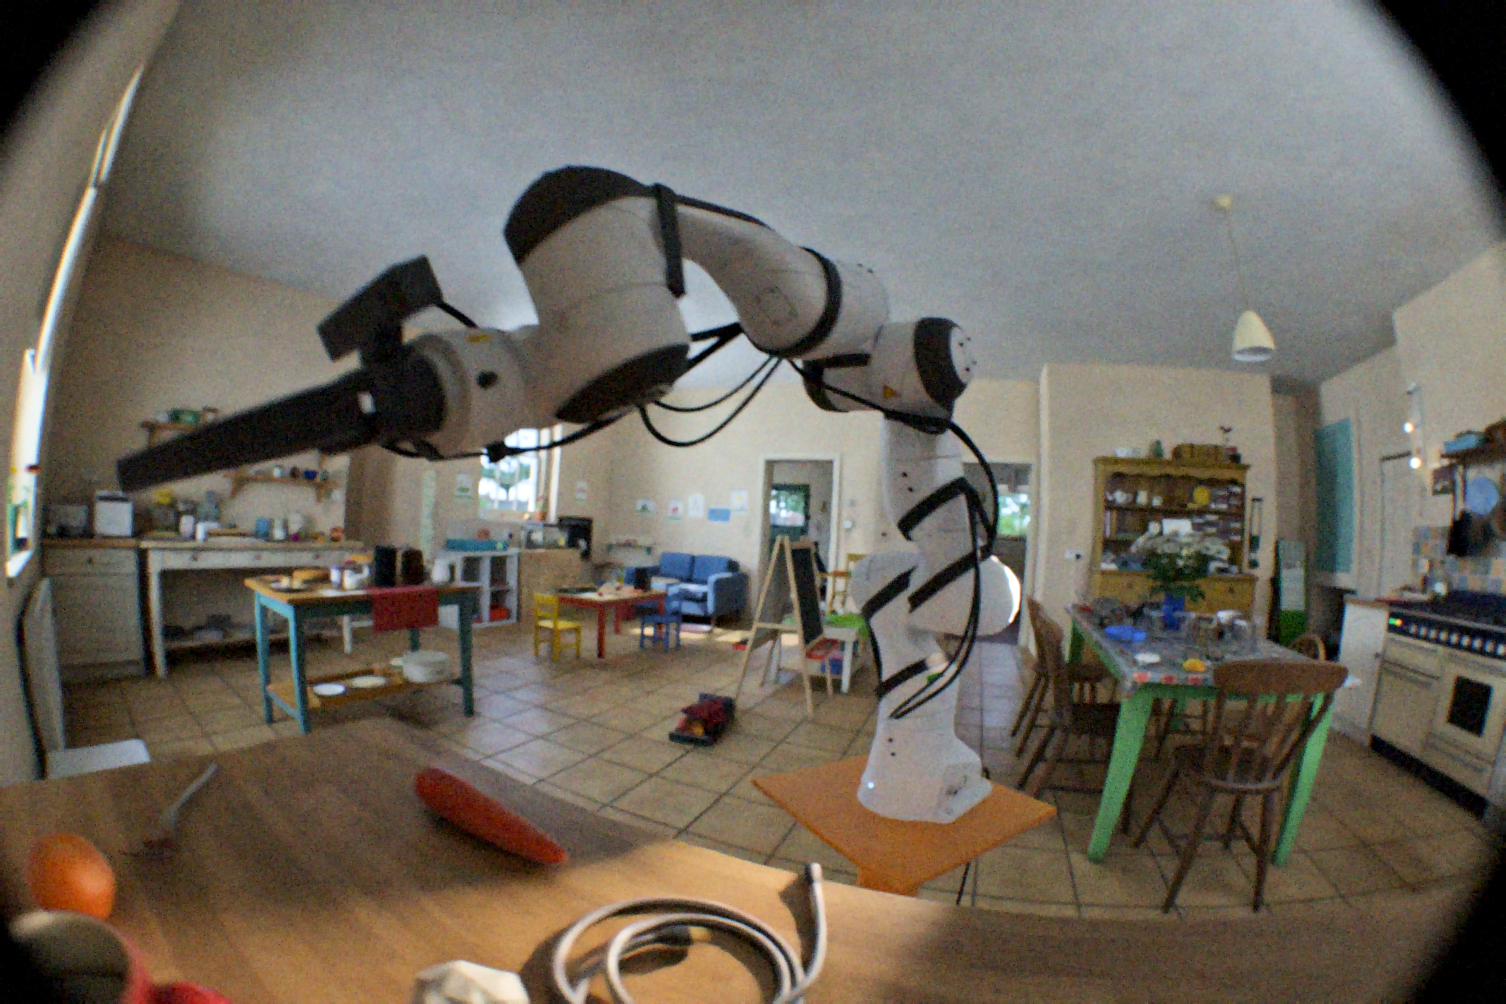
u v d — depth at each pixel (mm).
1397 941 113
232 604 3032
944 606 665
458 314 355
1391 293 1705
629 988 225
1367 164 1001
